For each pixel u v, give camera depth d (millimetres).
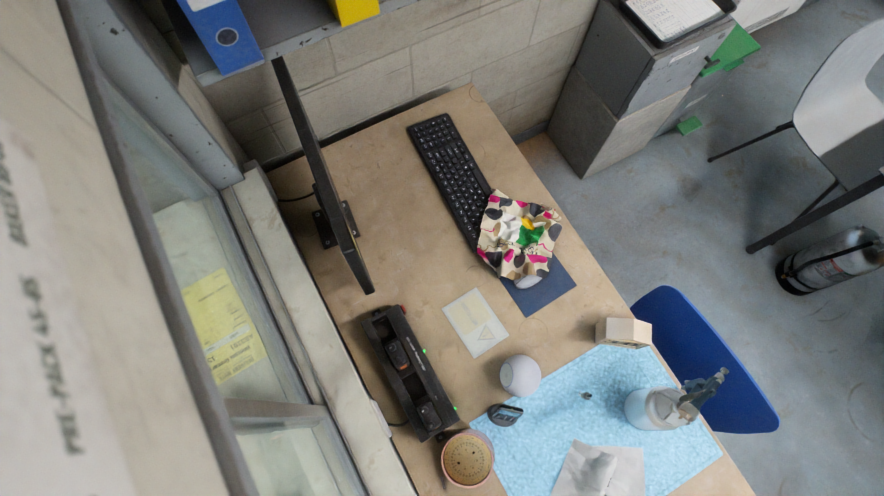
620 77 1625
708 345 1176
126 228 330
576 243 1274
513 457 1085
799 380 1890
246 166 1120
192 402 297
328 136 1454
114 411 218
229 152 1021
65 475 169
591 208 2128
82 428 189
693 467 1086
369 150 1356
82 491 173
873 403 1864
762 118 2323
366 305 1202
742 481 1082
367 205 1297
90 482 179
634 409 1063
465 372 1152
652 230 2099
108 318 252
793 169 2227
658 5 1509
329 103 1327
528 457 1086
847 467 1780
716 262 2055
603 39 1611
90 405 201
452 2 1227
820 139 1761
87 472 180
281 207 1288
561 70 1834
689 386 995
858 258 1655
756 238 2099
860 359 1924
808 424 1832
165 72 756
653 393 1008
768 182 2199
